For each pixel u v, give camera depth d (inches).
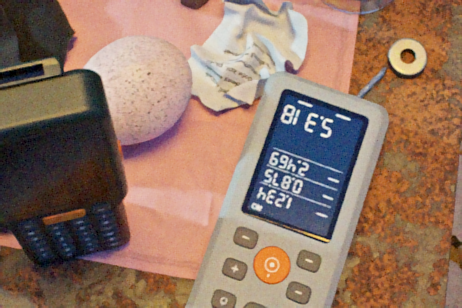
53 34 25.98
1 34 26.07
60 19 26.13
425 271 24.89
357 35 26.80
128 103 23.77
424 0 27.15
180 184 25.42
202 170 25.54
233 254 23.69
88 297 24.54
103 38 26.59
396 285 24.77
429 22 26.95
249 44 26.20
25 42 26.32
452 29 26.90
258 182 24.23
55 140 17.96
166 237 25.00
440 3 27.13
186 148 25.72
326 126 24.68
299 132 24.62
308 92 24.94
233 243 23.77
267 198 24.11
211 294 23.40
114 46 24.27
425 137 25.96
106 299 24.53
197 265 24.79
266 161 24.39
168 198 25.31
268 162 24.38
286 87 24.97
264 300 23.38
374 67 26.53
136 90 23.73
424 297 24.69
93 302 24.51
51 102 17.40
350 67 26.48
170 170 25.53
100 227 22.93
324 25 26.84
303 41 25.95
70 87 17.49
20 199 20.19
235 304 23.35
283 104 24.83
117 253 24.85
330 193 24.17
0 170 18.60
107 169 19.85
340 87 26.30
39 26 26.06
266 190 24.17
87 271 24.74
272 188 24.19
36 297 24.52
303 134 24.61
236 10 26.01
